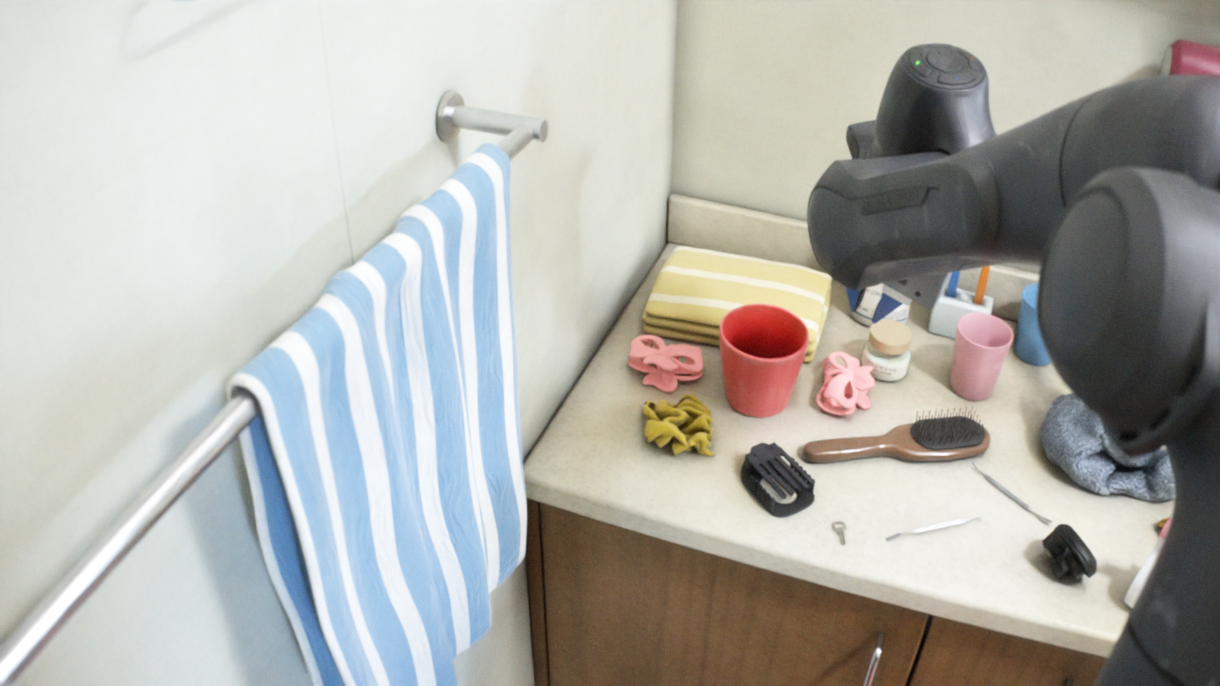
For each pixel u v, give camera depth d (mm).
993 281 1315
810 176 1365
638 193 1324
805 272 1347
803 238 1400
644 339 1249
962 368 1183
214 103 539
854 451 1109
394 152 737
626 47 1160
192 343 566
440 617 754
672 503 1069
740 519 1049
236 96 556
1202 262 348
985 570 982
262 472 560
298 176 632
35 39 406
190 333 563
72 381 477
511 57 885
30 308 441
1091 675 952
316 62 621
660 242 1474
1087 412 1056
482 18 817
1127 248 362
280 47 583
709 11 1295
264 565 682
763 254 1439
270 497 574
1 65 391
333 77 642
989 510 1051
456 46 788
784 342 1200
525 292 1034
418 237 622
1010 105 1198
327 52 629
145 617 564
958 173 590
